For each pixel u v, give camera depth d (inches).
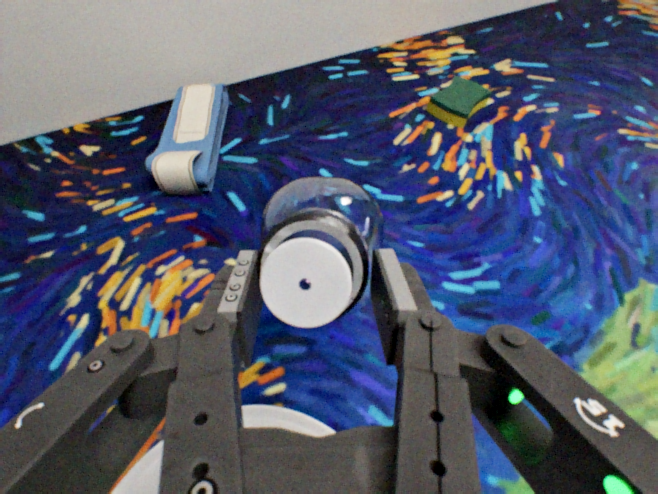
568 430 2.53
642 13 30.25
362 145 20.99
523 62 25.91
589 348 14.35
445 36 27.94
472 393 3.38
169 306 15.39
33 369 13.92
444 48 26.95
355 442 2.48
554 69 25.42
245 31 22.11
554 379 2.84
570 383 2.80
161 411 3.54
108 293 15.74
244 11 21.17
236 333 3.75
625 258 16.70
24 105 20.00
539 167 19.99
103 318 15.09
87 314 15.19
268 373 13.85
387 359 4.08
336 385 13.60
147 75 21.64
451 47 27.03
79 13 17.85
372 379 13.72
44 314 15.19
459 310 15.28
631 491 2.15
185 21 20.23
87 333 14.73
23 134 21.18
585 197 18.77
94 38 18.97
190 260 16.67
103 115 22.37
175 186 18.02
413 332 3.35
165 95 23.10
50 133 21.66
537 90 24.02
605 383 13.60
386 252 4.80
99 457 3.07
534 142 21.14
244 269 4.46
